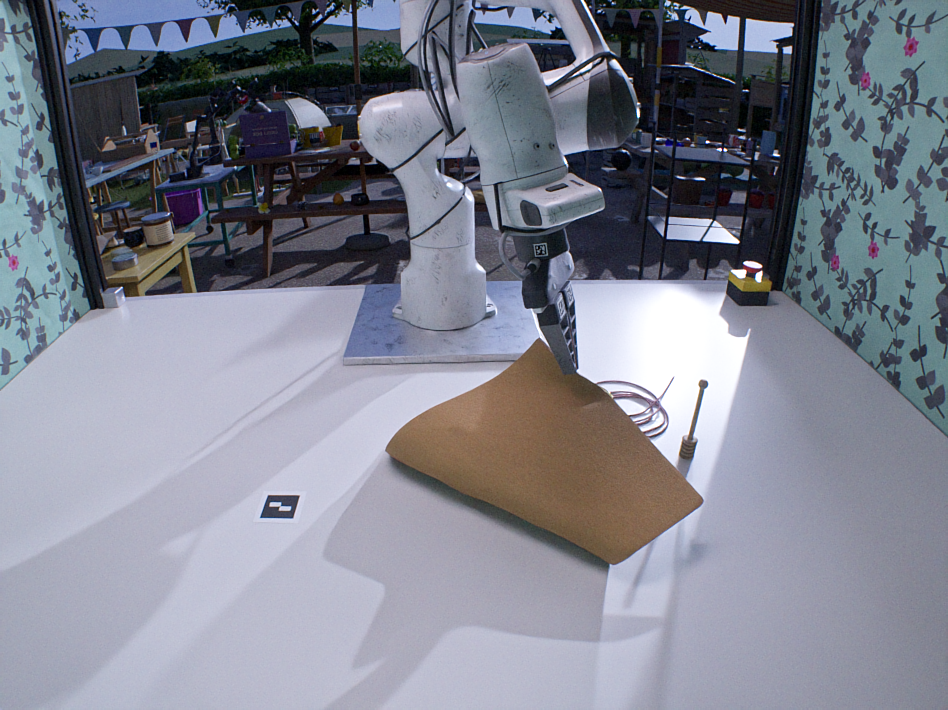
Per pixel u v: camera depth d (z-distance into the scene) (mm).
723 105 5712
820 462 669
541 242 560
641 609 495
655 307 1103
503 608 503
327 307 1113
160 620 472
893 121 763
